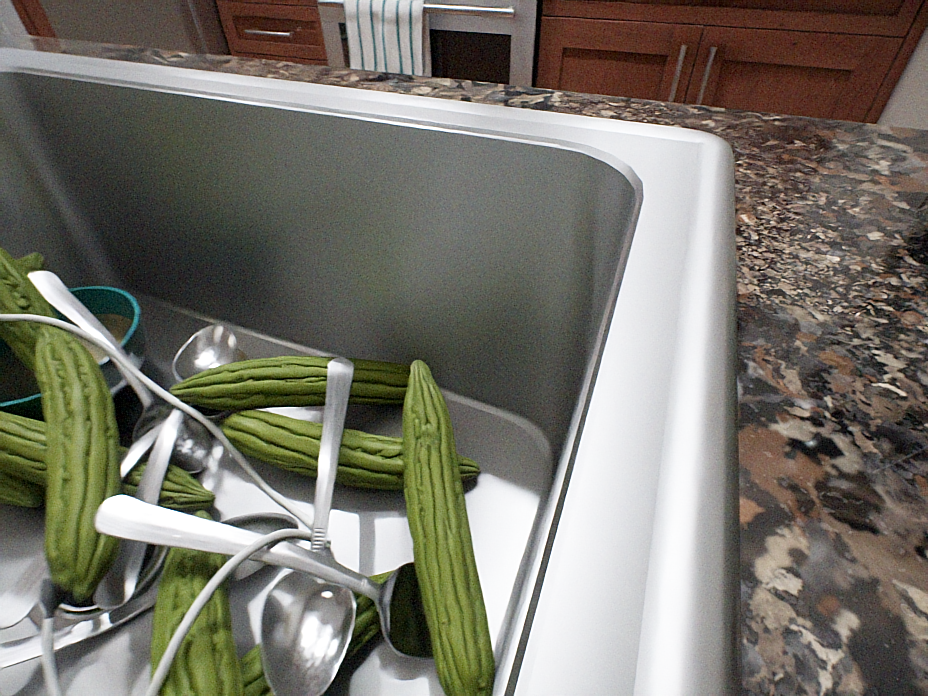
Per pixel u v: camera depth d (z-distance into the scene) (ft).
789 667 0.280
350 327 1.325
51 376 1.008
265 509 1.085
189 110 1.115
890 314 0.498
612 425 0.396
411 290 1.157
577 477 0.363
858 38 3.737
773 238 0.605
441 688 0.837
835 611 0.301
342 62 5.453
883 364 0.448
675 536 0.325
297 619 0.807
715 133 0.852
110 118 1.234
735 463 0.368
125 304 1.373
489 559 0.993
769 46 3.979
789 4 3.795
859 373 0.441
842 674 0.277
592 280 0.887
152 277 1.580
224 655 0.698
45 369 1.026
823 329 0.484
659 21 4.170
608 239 0.818
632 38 4.323
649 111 0.938
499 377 1.204
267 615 0.785
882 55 3.740
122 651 0.891
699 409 0.399
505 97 1.018
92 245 1.577
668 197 0.671
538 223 0.926
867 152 0.781
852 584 0.312
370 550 1.012
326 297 1.294
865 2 3.621
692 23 4.089
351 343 1.362
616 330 0.478
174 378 1.381
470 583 0.851
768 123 0.880
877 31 3.671
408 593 0.912
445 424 0.988
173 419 1.105
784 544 0.331
